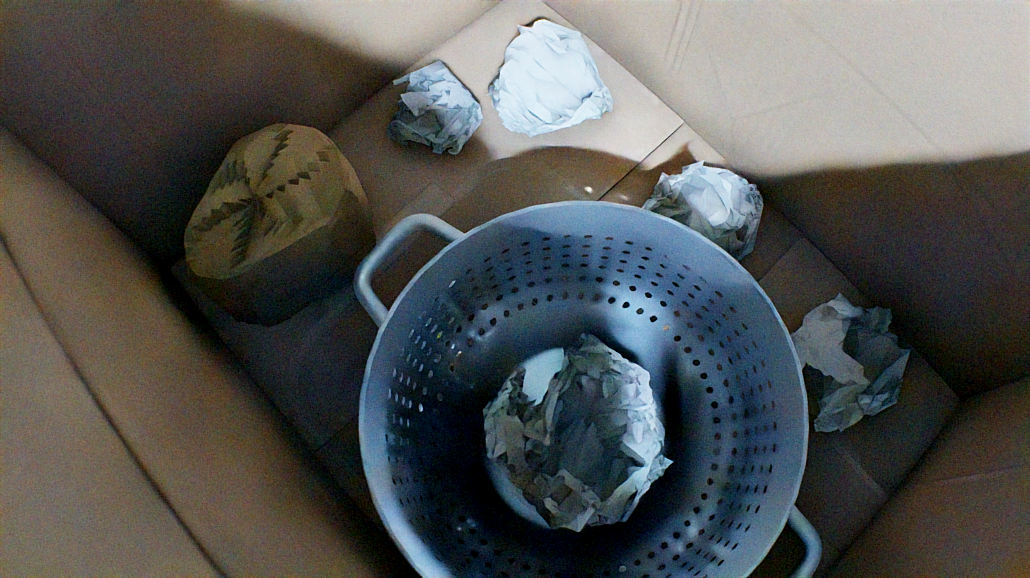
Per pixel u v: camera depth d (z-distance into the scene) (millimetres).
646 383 480
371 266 430
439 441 475
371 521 506
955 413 526
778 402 429
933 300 489
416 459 456
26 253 234
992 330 452
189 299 542
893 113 404
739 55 484
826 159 487
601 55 611
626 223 447
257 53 454
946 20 324
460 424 490
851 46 394
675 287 477
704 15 482
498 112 594
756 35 455
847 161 470
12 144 322
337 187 461
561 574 451
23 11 290
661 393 507
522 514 486
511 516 481
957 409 529
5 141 311
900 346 546
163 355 334
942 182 407
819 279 560
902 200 450
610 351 492
